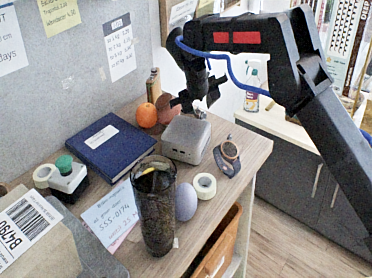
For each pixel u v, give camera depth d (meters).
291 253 1.642
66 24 0.756
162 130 0.885
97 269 0.536
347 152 0.445
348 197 0.464
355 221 1.480
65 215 0.627
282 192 1.714
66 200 0.688
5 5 0.636
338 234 1.572
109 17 0.852
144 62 1.010
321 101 0.464
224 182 0.721
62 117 0.819
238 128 0.878
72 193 0.676
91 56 0.839
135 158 0.767
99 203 0.682
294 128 1.574
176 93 1.226
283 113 1.678
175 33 0.733
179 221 0.643
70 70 0.799
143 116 0.861
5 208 0.528
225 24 0.569
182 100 0.813
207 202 0.678
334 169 0.468
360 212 0.455
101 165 0.753
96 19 0.820
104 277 0.521
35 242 0.475
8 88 0.687
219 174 0.742
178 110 0.873
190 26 0.650
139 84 1.019
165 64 1.121
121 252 0.595
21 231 0.490
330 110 0.462
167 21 1.011
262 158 0.794
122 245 0.606
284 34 0.456
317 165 1.505
